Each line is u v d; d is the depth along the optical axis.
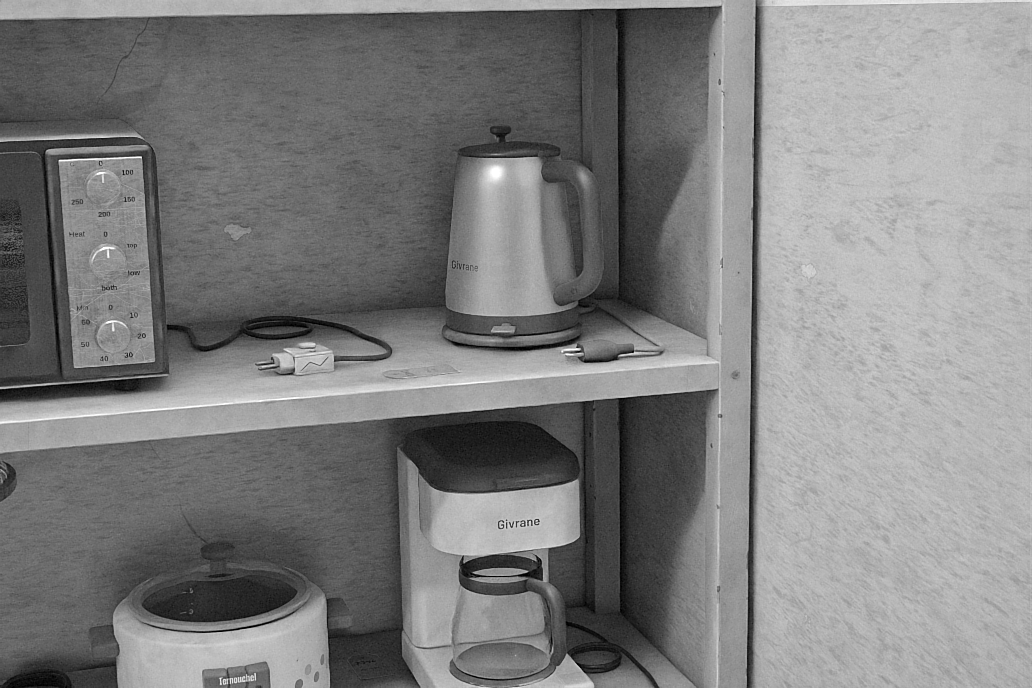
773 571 1.697
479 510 1.727
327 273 1.987
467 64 1.988
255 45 1.910
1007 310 1.252
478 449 1.809
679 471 1.928
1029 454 1.238
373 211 1.989
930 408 1.372
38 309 1.521
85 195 1.513
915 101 1.358
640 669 1.931
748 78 1.624
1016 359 1.245
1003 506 1.278
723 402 1.685
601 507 2.102
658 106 1.905
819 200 1.536
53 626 1.972
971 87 1.276
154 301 1.551
